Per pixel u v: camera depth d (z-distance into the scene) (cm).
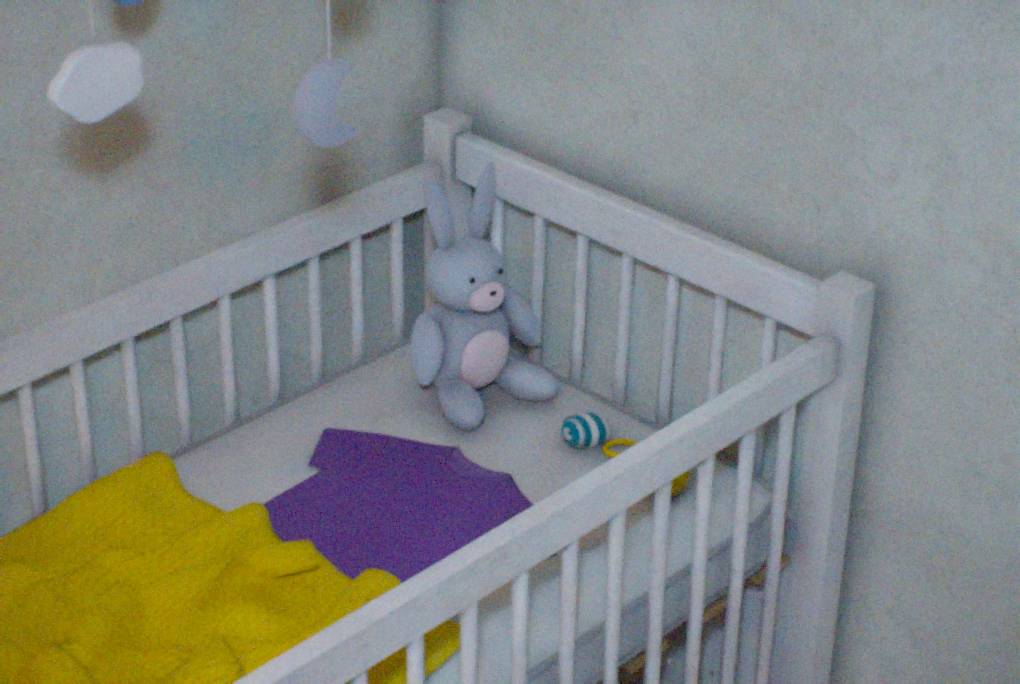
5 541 218.5
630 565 217.9
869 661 242.9
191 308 231.2
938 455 223.7
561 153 248.3
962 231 210.3
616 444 236.8
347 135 176.4
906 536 231.4
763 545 228.8
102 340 223.0
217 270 232.0
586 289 246.2
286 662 170.7
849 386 221.2
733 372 241.3
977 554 224.9
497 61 250.3
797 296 221.4
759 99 223.1
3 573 211.2
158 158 229.0
